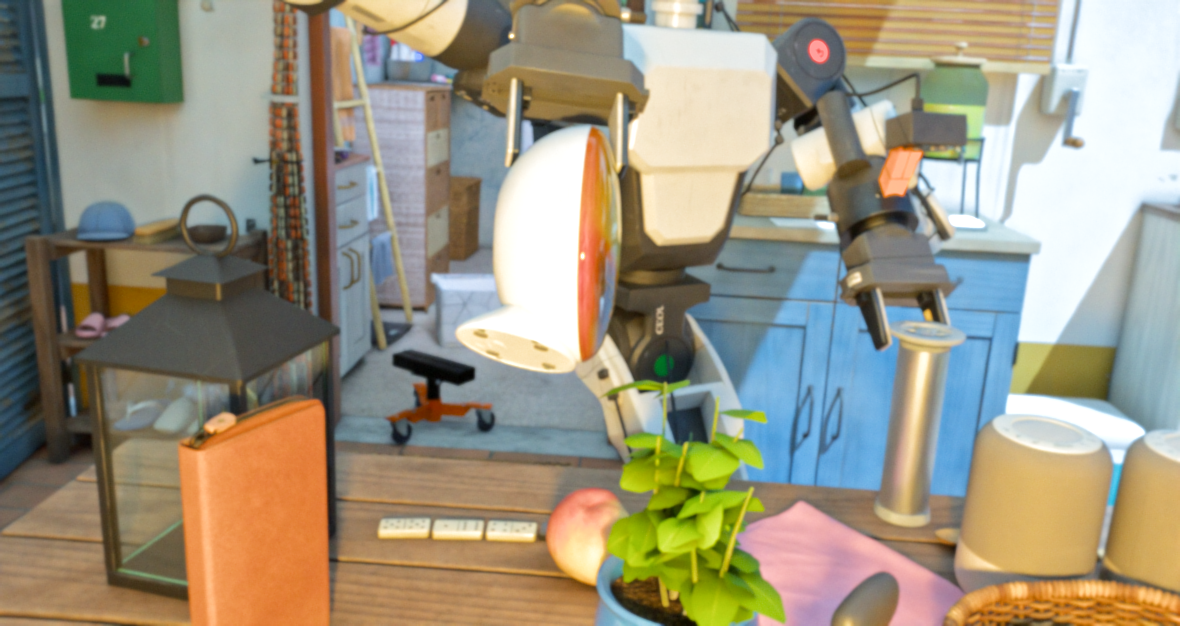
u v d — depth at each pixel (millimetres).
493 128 5705
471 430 3001
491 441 2922
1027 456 741
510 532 878
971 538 790
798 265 2215
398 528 877
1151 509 739
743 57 1104
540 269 580
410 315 4133
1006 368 2245
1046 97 2466
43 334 2533
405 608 766
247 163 2690
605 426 3085
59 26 2628
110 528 761
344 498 953
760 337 2272
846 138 993
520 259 588
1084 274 2618
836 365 2270
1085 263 2610
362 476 999
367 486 976
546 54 670
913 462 934
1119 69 2480
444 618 754
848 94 1022
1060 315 2650
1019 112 2522
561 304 584
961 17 2410
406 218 4230
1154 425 2442
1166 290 2425
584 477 1020
